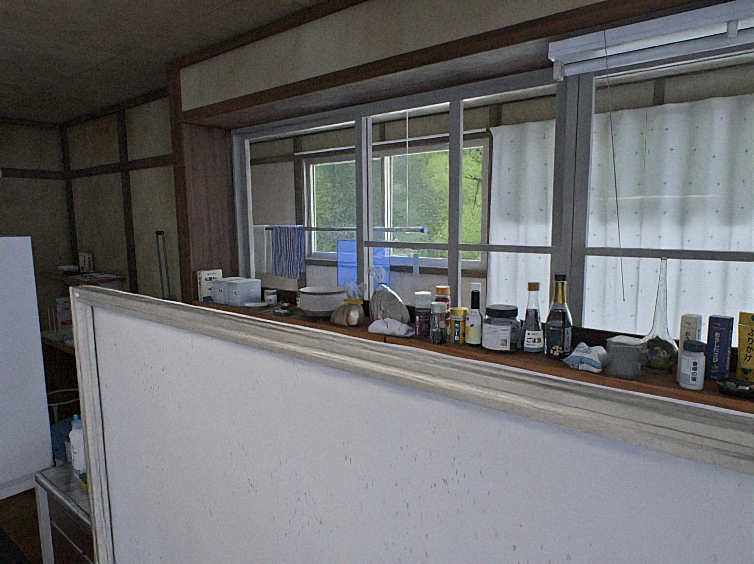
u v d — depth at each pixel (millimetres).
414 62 1427
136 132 2929
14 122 3385
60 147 3625
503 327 1373
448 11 1347
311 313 1865
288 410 681
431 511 542
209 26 1797
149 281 3029
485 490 497
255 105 1890
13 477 1999
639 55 1143
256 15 1703
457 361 484
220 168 2381
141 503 1020
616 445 409
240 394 754
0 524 2943
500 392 441
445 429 517
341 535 639
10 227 3428
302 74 1719
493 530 496
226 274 2452
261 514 749
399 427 561
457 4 1328
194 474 866
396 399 558
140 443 993
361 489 604
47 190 3582
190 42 1959
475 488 503
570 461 435
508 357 1350
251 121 2196
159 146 2783
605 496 419
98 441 1095
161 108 2726
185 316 760
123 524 1098
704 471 373
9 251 1932
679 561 391
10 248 1933
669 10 1041
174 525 932
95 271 3513
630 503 408
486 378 441
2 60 2159
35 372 2032
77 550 1736
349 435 608
